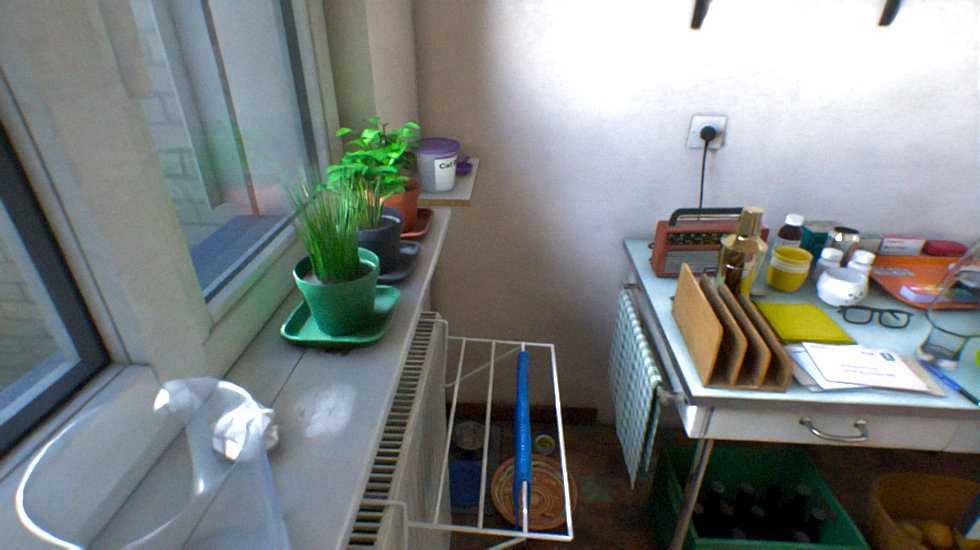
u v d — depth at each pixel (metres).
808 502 1.356
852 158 1.312
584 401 1.767
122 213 0.388
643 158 1.343
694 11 1.163
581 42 1.218
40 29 0.320
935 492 1.447
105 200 0.372
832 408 0.875
